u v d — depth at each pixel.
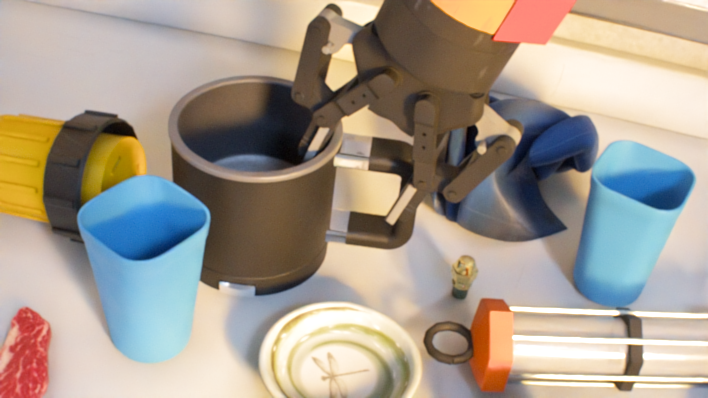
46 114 0.777
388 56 0.545
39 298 0.625
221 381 0.589
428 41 0.498
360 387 0.585
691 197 0.771
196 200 0.560
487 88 0.531
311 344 0.606
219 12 0.871
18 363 0.569
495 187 0.701
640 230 0.608
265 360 0.575
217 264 0.629
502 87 0.853
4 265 0.644
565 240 0.717
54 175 0.613
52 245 0.664
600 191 0.608
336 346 0.608
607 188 0.604
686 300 0.679
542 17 0.488
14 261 0.648
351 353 0.605
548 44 0.817
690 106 0.819
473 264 0.643
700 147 0.827
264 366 0.571
